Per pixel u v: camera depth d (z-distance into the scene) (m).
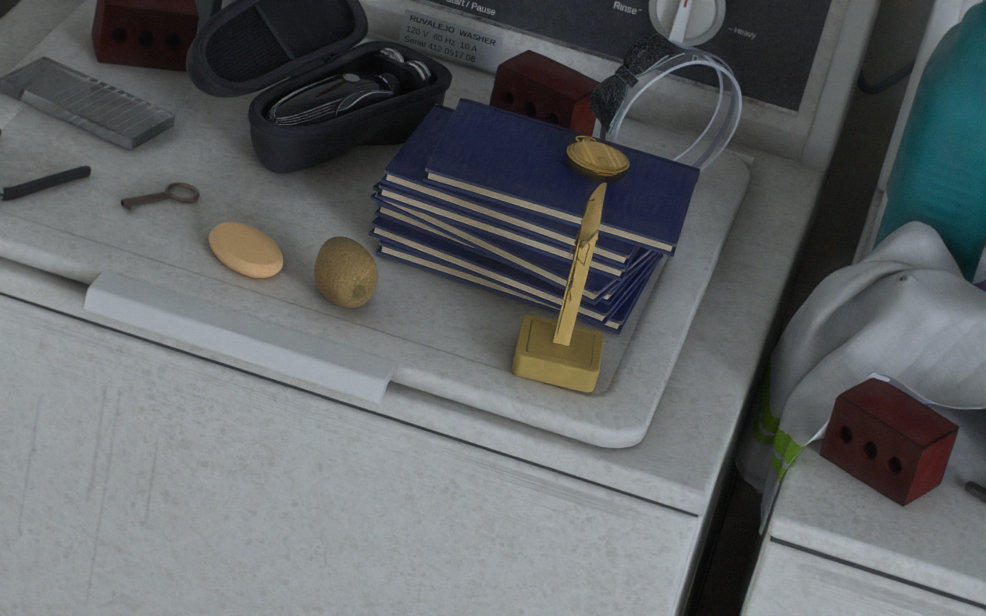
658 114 2.407
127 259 1.983
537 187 2.038
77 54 2.244
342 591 2.028
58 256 1.972
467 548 1.984
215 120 2.196
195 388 1.980
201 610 2.067
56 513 2.060
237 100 2.233
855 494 1.955
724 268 2.202
